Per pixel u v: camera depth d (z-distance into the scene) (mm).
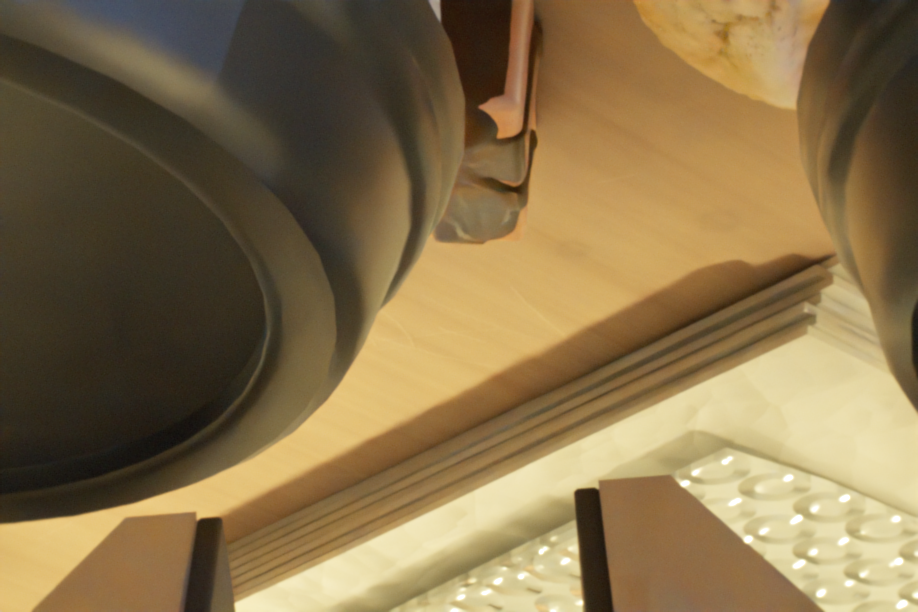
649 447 357
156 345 145
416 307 351
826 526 375
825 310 330
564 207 326
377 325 357
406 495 386
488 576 399
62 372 148
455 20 284
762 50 267
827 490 365
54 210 133
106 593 192
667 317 349
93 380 149
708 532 193
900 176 128
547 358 361
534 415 369
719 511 373
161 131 123
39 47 118
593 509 199
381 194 136
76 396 150
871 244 133
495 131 282
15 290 140
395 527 386
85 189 131
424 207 143
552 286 344
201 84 122
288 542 409
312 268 133
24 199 133
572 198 324
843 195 138
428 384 370
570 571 395
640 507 197
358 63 130
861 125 132
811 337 327
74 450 156
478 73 280
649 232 330
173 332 144
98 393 150
